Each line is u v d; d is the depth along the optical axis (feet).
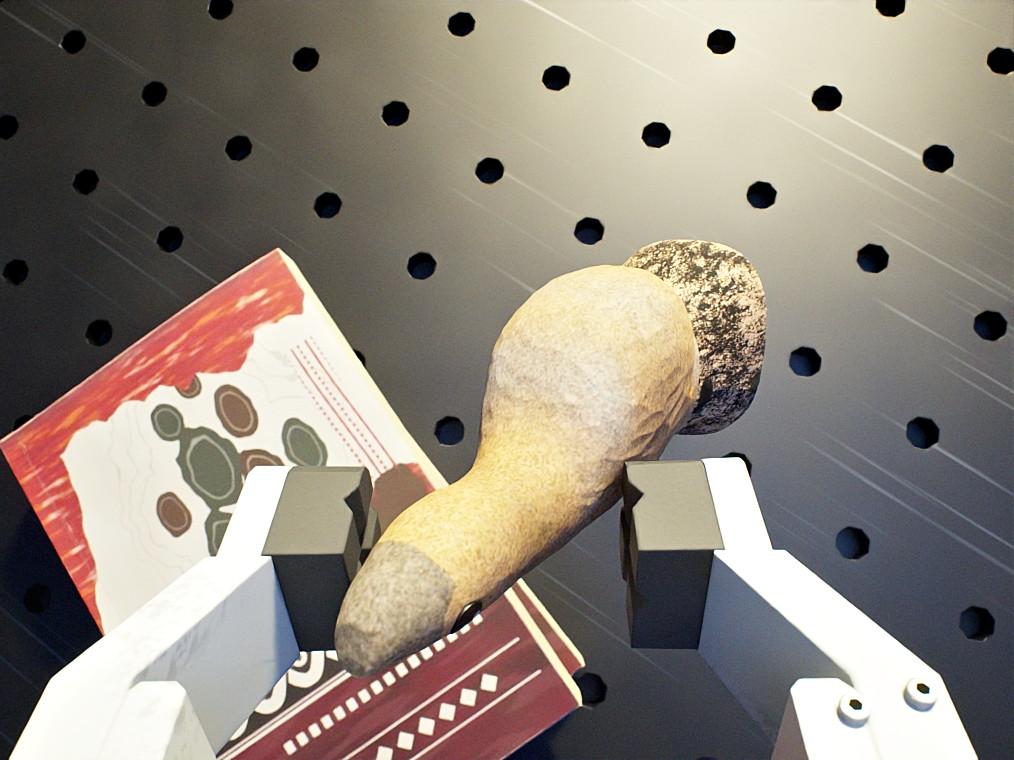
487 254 1.171
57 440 1.042
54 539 1.020
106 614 0.999
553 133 1.195
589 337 0.349
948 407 1.071
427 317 1.163
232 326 1.027
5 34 1.320
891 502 1.056
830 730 0.240
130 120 1.268
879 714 0.243
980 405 1.067
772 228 1.137
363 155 1.219
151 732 0.250
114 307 1.214
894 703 0.246
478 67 1.226
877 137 1.145
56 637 1.133
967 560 1.035
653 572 0.312
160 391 1.028
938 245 1.110
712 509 0.318
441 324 1.159
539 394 0.351
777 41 1.186
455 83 1.225
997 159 1.123
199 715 0.300
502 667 0.932
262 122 1.245
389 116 1.259
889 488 1.060
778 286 1.121
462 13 1.249
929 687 0.245
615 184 1.171
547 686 0.925
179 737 0.256
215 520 0.998
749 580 0.289
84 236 1.240
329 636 0.340
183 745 0.258
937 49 1.160
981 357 1.078
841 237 1.125
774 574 0.290
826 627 0.269
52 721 0.255
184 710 0.260
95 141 1.268
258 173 1.230
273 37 1.270
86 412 1.041
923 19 1.170
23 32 1.317
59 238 1.244
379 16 1.258
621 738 1.037
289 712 0.955
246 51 1.270
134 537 1.010
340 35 1.259
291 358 1.010
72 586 1.144
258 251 1.207
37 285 1.233
